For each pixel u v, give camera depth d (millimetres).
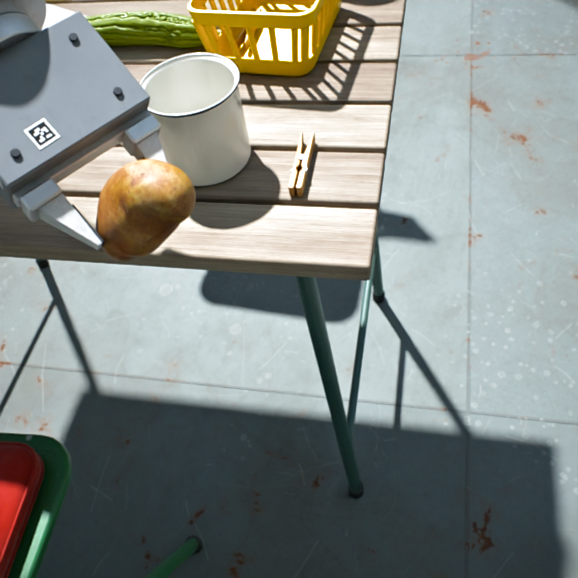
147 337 1365
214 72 551
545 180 1508
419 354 1255
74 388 1307
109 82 425
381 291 1321
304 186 536
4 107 398
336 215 515
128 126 436
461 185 1533
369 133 575
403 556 1025
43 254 543
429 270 1383
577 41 1839
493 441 1126
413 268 1392
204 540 1081
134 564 1070
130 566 1069
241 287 1420
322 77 638
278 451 1165
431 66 1852
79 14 429
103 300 1447
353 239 497
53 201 406
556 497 1053
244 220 525
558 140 1589
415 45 1930
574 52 1808
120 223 396
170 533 1096
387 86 615
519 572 989
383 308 1335
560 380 1183
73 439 1233
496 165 1561
